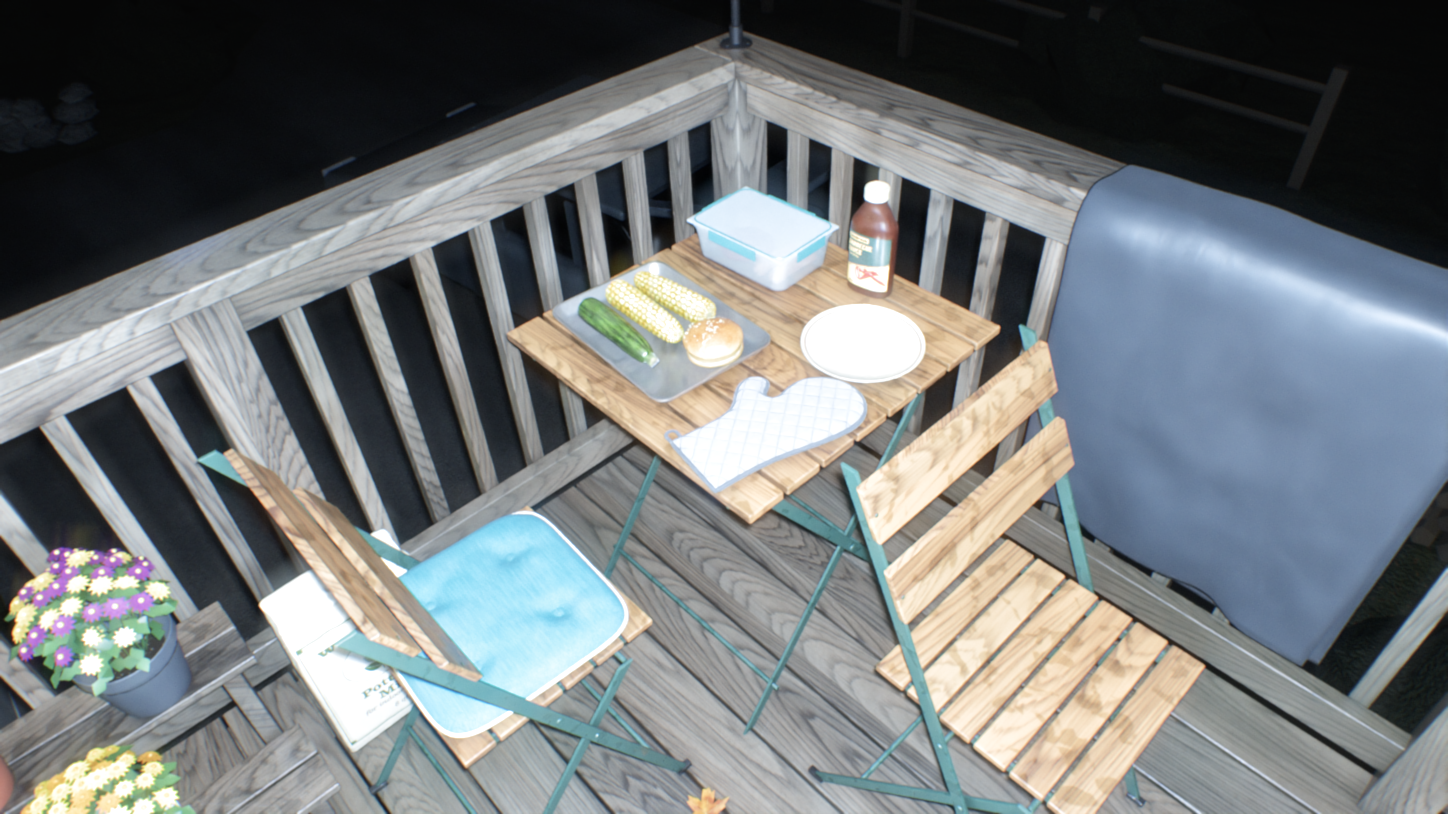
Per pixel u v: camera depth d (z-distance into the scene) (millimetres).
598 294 1668
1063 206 1482
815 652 1944
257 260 1385
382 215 1491
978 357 1912
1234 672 1752
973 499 1274
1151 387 1487
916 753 1771
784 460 1362
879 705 1849
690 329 1525
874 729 1811
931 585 1234
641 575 2110
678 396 1460
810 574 2095
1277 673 1678
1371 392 1246
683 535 2193
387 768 1743
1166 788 1702
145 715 1435
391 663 1054
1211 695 1836
